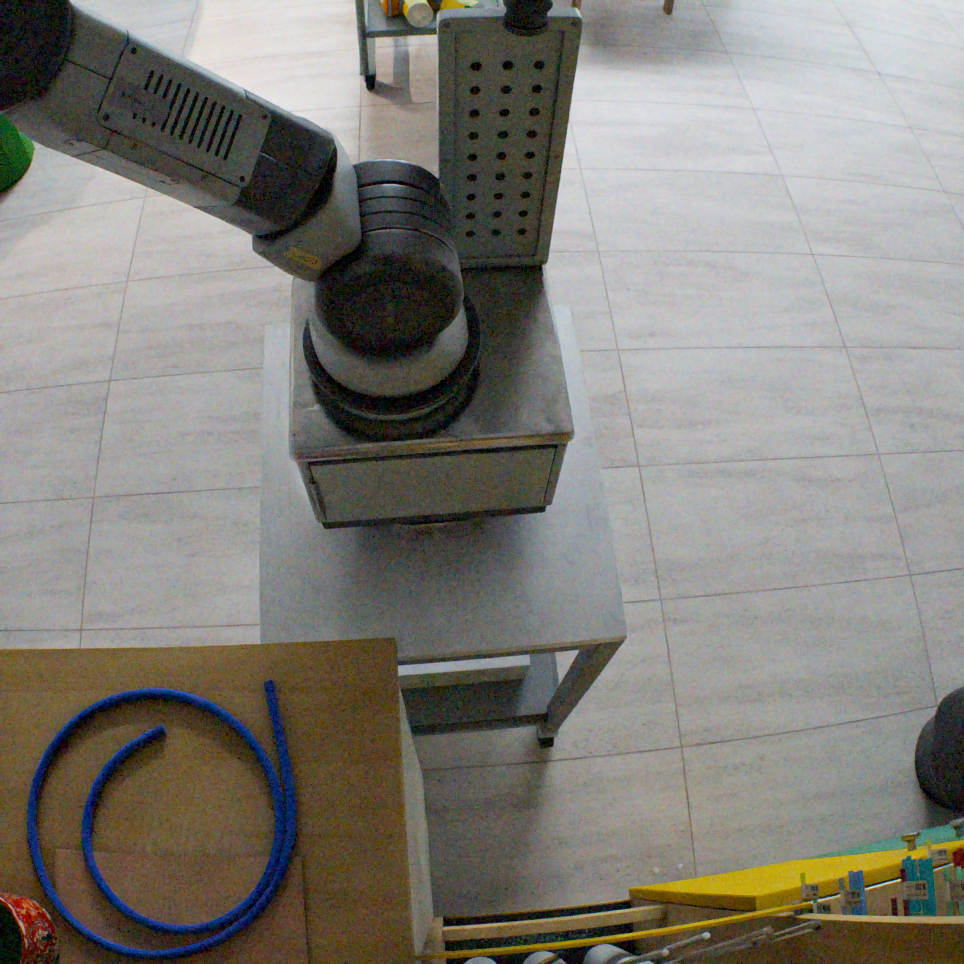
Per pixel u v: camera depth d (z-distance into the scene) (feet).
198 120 1.525
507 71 2.011
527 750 5.243
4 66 1.160
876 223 7.283
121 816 2.255
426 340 2.232
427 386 2.374
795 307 6.781
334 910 2.177
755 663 5.505
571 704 4.186
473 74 2.012
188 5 8.547
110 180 7.251
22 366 6.358
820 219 7.248
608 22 8.434
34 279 6.744
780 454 6.181
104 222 7.018
